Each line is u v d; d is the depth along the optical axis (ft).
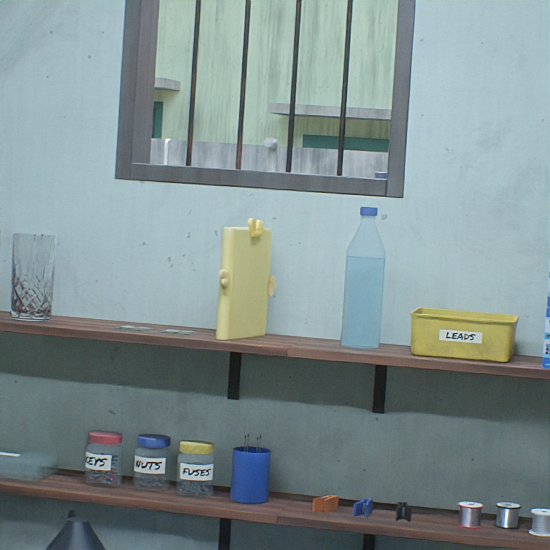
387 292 10.505
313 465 10.671
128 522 10.968
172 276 10.810
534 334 10.314
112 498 10.215
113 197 10.870
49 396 11.043
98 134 10.870
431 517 10.194
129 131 10.809
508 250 10.322
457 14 10.313
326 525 9.926
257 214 10.664
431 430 10.490
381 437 10.563
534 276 10.295
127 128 10.810
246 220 10.682
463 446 10.450
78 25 10.861
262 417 10.728
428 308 10.315
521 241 10.302
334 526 9.915
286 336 10.565
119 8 10.793
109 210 10.881
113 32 10.811
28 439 11.093
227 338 10.119
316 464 10.666
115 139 10.846
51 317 10.817
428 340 9.864
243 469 10.270
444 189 10.390
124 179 10.843
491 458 10.415
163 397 10.868
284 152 27.116
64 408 11.024
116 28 10.805
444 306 10.430
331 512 10.170
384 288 10.508
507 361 9.794
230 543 10.821
